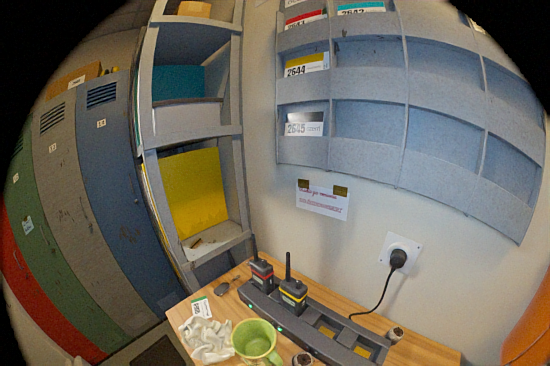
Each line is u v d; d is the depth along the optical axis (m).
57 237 0.309
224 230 0.642
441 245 0.251
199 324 0.342
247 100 0.392
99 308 0.592
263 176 0.499
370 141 0.262
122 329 0.758
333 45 0.173
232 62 0.298
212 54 0.354
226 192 0.684
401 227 0.302
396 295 0.370
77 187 0.367
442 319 0.290
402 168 0.231
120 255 0.693
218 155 0.561
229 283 0.510
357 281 0.440
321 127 0.304
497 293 0.164
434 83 0.115
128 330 0.796
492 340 0.170
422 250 0.285
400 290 0.357
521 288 0.106
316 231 0.462
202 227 0.631
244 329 0.316
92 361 0.477
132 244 0.747
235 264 0.921
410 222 0.284
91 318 0.532
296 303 0.344
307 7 0.123
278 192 0.489
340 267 0.460
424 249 0.282
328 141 0.295
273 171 0.464
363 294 0.443
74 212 0.387
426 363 0.261
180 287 1.126
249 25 0.219
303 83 0.255
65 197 0.315
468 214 0.175
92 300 0.546
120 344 0.732
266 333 0.325
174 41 0.176
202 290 0.488
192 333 0.315
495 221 0.137
